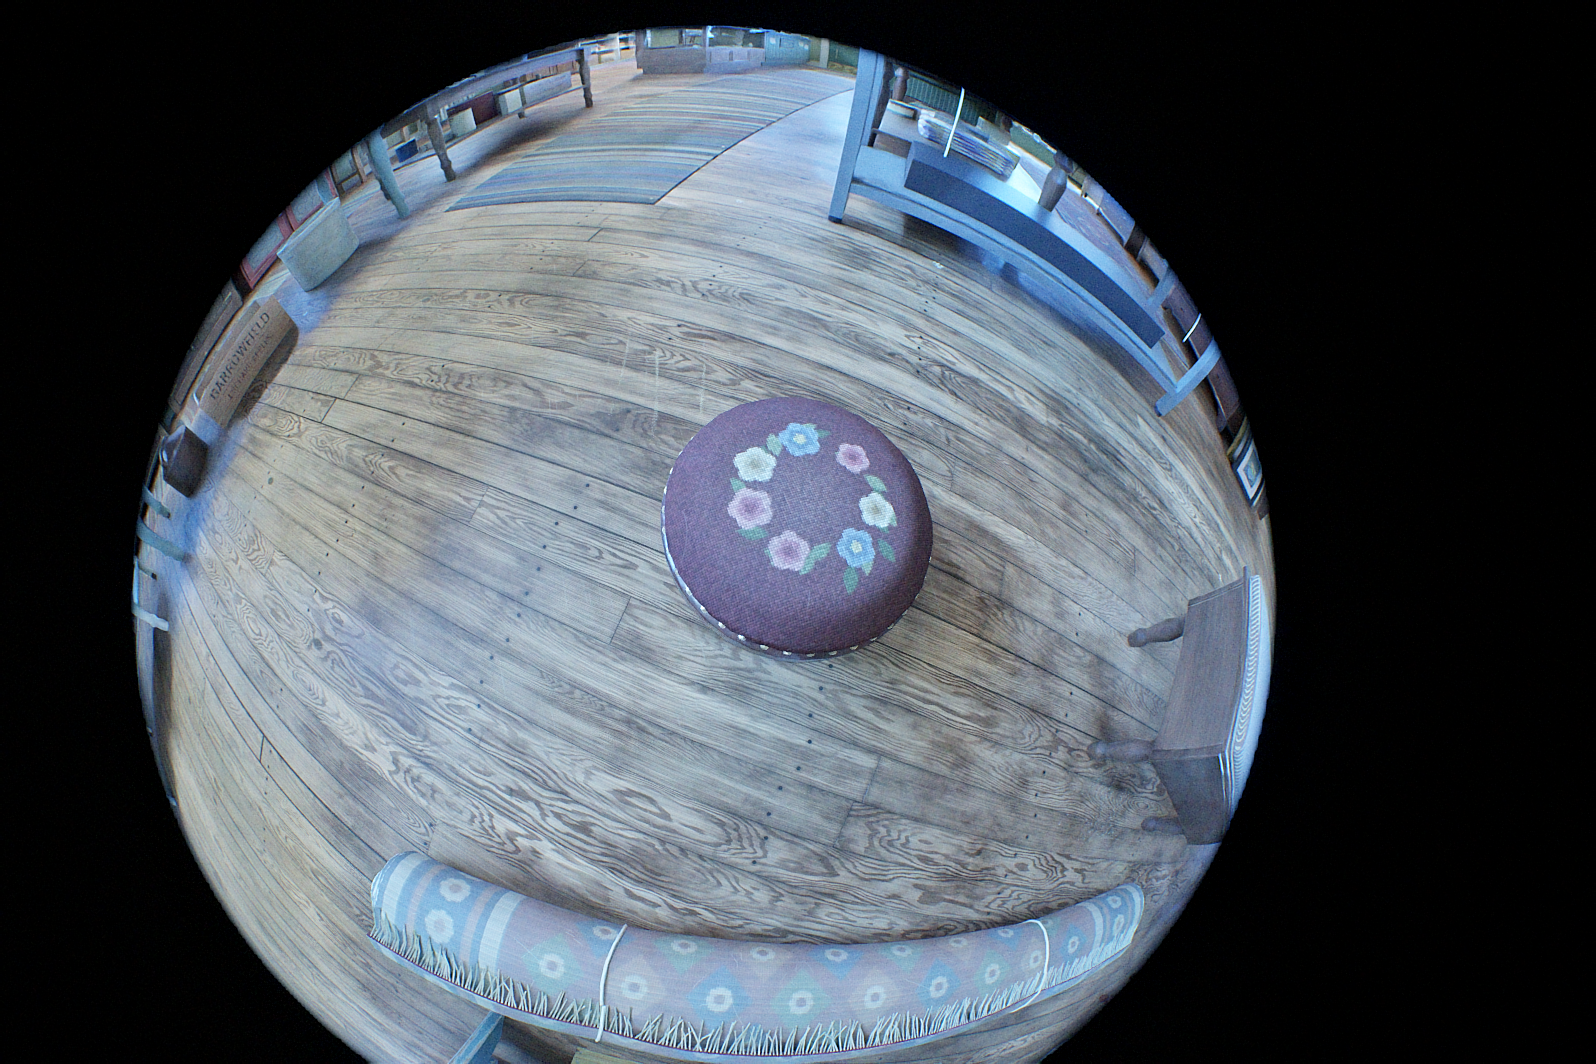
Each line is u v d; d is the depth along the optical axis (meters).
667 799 0.519
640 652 0.559
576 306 0.694
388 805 0.505
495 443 0.627
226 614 0.564
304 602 0.571
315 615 0.566
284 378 0.706
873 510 0.414
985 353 0.685
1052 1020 0.356
